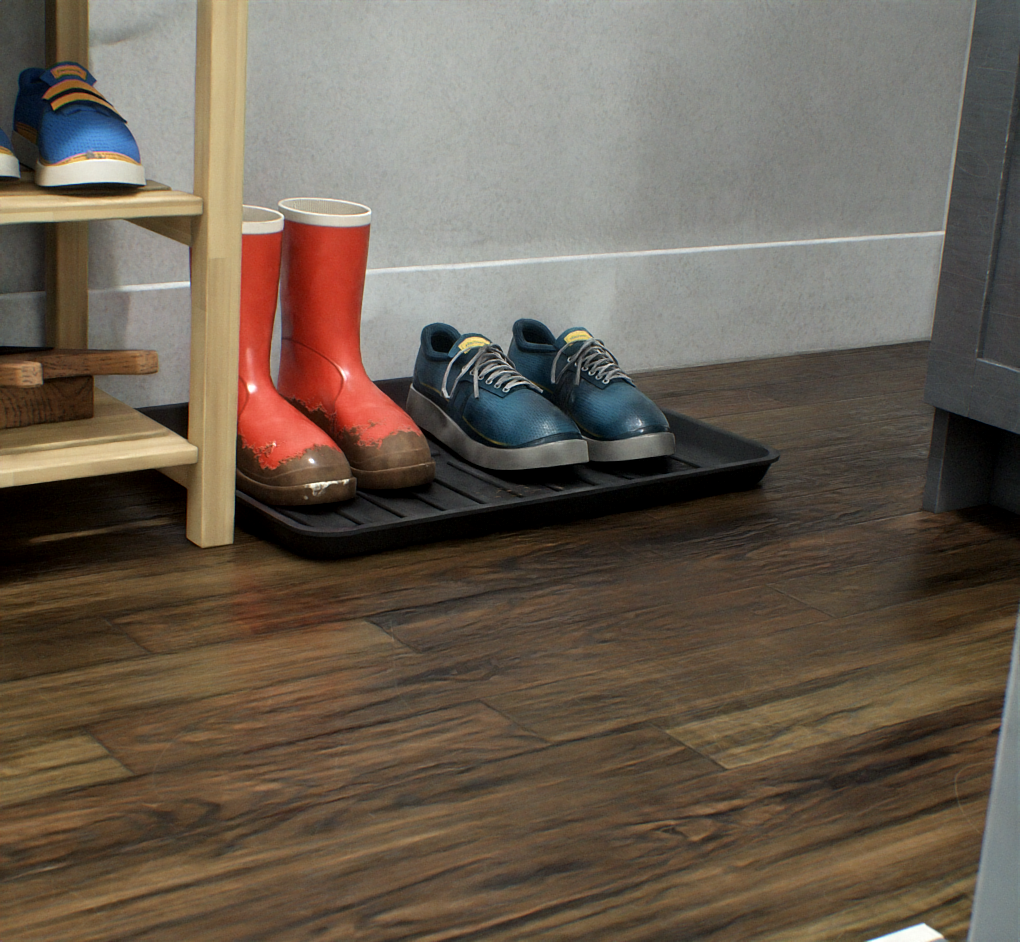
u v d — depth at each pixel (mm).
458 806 1160
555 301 2141
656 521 1713
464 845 1114
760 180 2293
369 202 1982
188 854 1082
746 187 2283
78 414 1588
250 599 1464
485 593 1511
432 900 1051
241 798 1151
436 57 1981
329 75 1914
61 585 1465
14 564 1501
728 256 2275
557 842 1125
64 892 1033
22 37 1721
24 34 1722
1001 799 750
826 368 2326
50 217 1415
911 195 2452
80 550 1541
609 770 1222
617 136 2148
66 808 1124
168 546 1564
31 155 1543
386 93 1958
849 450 1981
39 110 1530
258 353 1709
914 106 2411
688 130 2206
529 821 1148
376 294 1999
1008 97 1639
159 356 1872
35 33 1727
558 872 1091
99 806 1129
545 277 2123
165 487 1711
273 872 1069
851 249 2393
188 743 1218
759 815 1176
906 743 1292
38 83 1540
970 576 1629
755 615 1505
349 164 1956
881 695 1369
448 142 2018
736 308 2306
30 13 1719
